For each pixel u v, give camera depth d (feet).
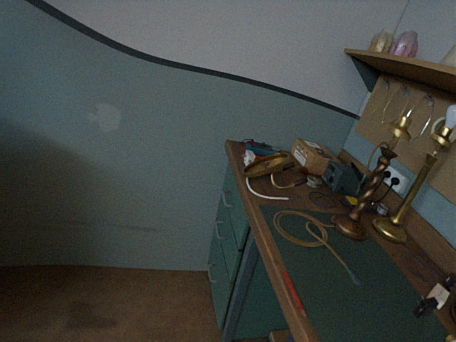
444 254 2.741
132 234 3.992
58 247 3.477
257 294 3.335
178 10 2.376
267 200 2.549
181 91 2.973
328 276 1.925
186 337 3.842
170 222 4.202
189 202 4.130
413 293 2.151
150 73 2.645
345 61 3.554
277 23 2.846
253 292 3.278
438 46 2.770
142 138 3.128
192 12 2.429
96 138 2.817
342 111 4.141
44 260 3.523
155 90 2.804
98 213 3.456
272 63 3.218
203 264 5.106
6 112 2.432
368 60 3.241
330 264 2.058
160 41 2.481
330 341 1.432
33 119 2.499
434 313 2.032
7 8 2.125
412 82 3.106
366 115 3.957
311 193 3.096
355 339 1.508
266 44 2.998
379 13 3.165
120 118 2.811
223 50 2.842
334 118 4.179
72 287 3.468
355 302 1.794
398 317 1.818
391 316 1.801
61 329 2.964
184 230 4.426
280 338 4.020
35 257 3.444
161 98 2.909
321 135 4.307
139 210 3.794
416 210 3.199
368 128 3.915
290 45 3.120
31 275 3.386
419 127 3.055
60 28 2.211
